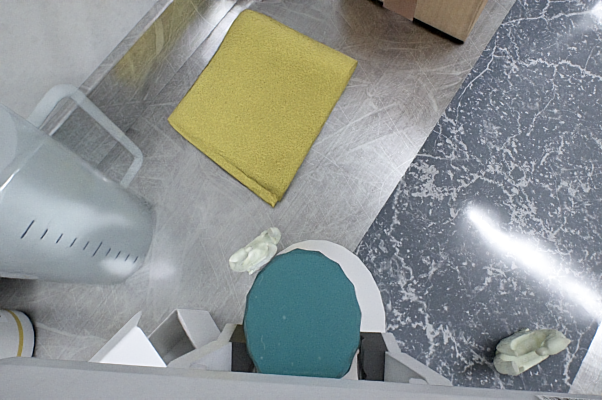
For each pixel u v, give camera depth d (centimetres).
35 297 40.4
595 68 39.3
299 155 40.0
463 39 42.2
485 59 41.6
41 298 40.3
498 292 33.6
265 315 11.8
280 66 44.0
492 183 36.9
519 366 28.9
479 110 39.7
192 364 10.8
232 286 37.6
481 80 40.9
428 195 37.5
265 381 8.7
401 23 45.1
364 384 8.8
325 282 11.9
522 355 28.9
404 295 34.7
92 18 37.9
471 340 32.7
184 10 43.5
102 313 38.7
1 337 34.9
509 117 38.9
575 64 39.8
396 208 37.6
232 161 41.0
